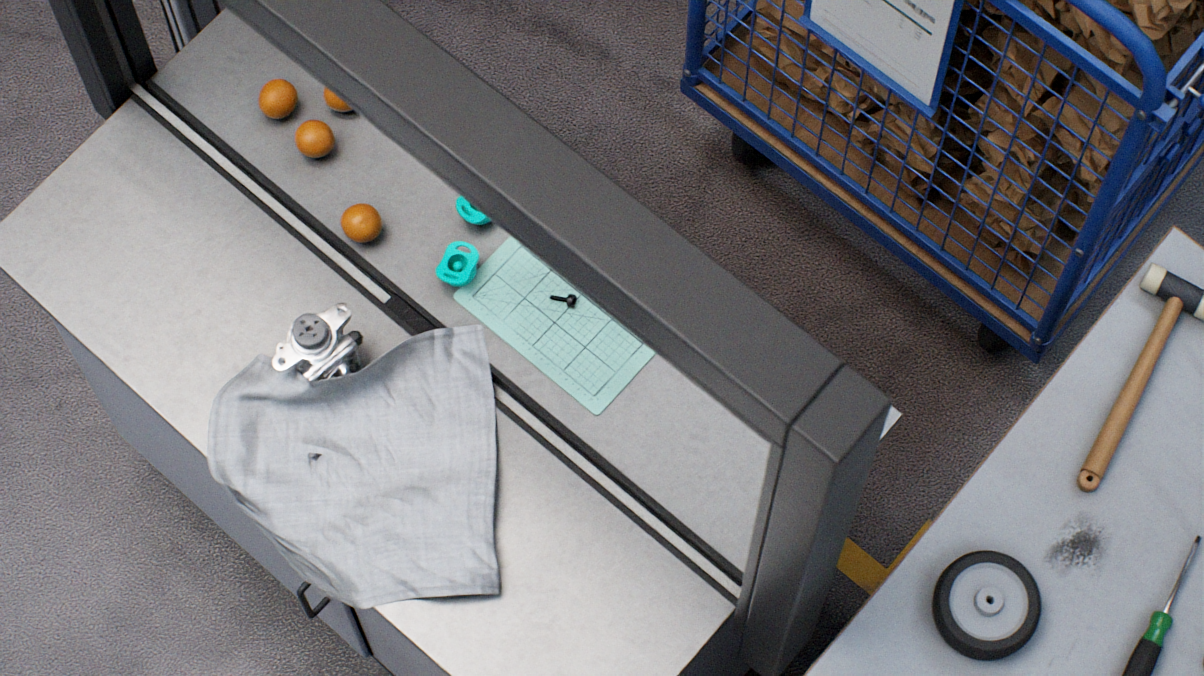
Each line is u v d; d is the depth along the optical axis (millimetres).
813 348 1838
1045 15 2594
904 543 3309
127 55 2694
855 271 3496
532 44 3674
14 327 3471
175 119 2726
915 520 3324
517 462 2521
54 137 3613
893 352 3438
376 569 2455
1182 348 2462
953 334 3450
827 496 1875
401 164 2680
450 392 2555
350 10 1979
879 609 2341
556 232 1884
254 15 2022
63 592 3288
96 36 2585
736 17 3083
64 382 3431
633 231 1884
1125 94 2487
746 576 2242
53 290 2616
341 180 2672
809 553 2032
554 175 1907
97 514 3340
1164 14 2486
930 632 2330
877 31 2799
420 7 3707
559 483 2510
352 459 2521
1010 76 2781
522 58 3663
